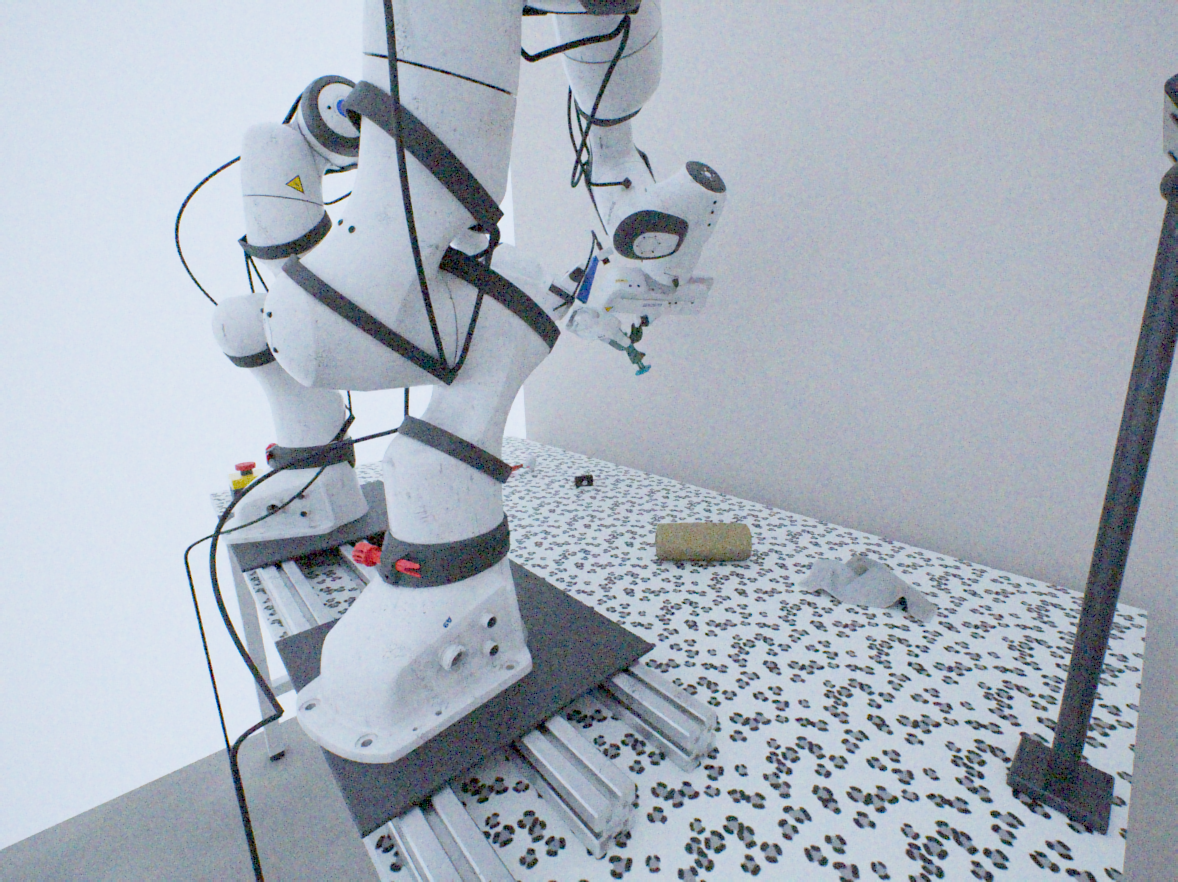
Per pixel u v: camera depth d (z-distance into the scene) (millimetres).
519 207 1630
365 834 345
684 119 1115
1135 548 692
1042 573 773
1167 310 323
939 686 530
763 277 1037
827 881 350
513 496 1138
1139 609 658
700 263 1146
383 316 385
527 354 488
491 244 411
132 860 1108
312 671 505
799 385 1017
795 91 928
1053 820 388
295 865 1091
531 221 1595
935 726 479
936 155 786
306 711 442
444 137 353
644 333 1311
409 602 447
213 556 478
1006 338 759
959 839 376
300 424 829
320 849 1123
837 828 386
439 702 447
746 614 667
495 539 488
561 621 580
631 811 386
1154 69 610
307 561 844
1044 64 680
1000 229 743
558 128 1428
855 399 939
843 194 896
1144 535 683
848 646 598
